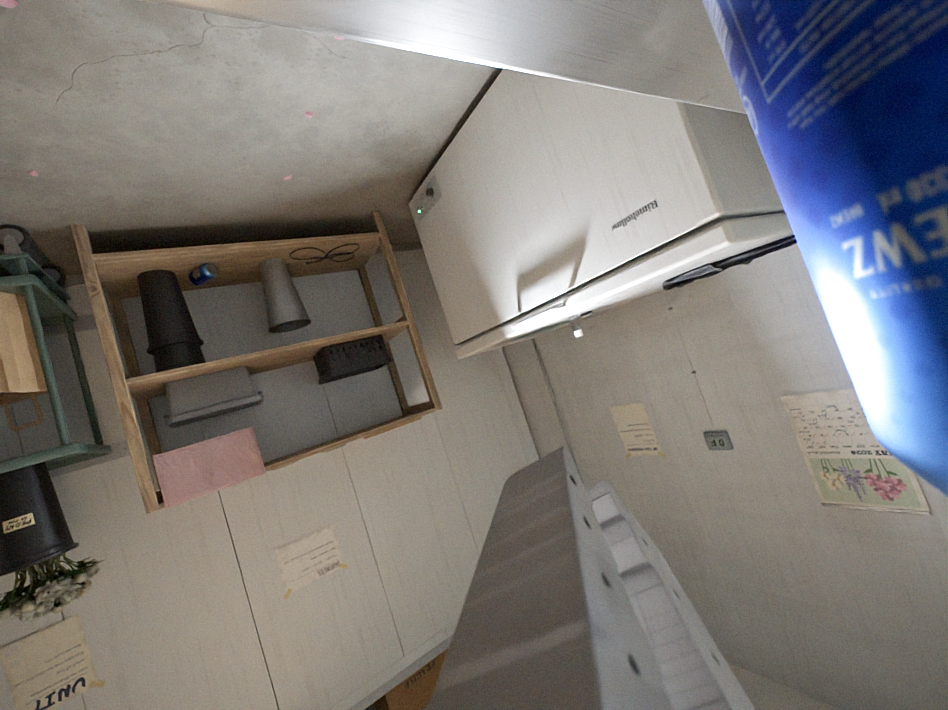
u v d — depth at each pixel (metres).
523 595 0.051
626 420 2.164
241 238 1.951
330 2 0.078
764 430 1.629
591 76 0.124
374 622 2.086
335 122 1.393
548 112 1.235
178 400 1.617
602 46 0.113
